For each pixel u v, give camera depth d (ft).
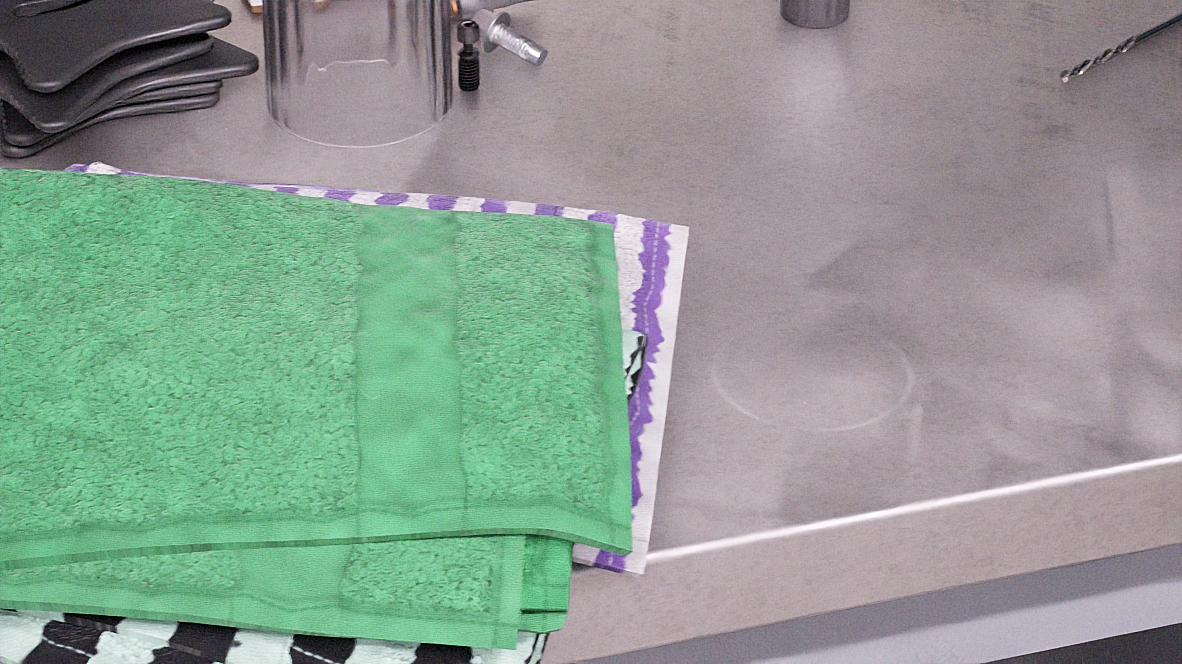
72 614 2.537
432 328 2.648
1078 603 2.999
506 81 3.426
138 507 2.545
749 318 3.010
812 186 3.233
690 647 2.866
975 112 3.376
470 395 2.591
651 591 2.700
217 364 2.622
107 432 2.592
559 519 2.539
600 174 3.250
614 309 2.722
